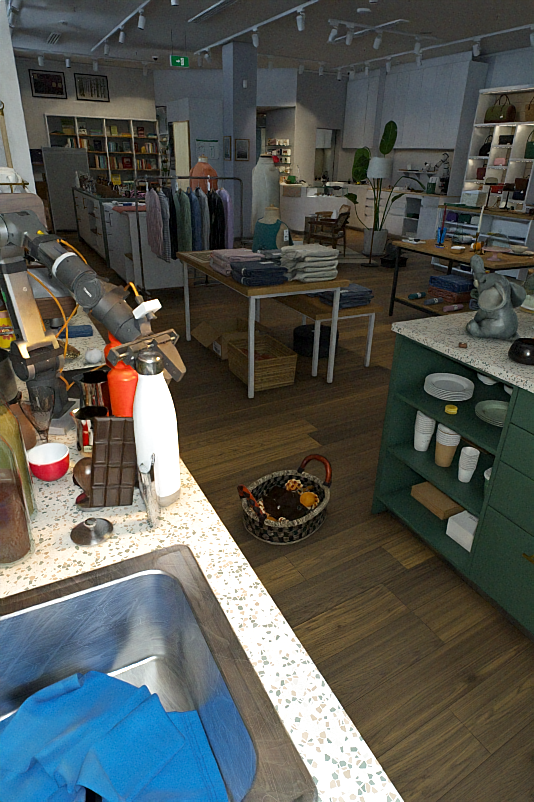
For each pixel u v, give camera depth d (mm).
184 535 834
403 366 2018
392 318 5274
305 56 9407
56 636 723
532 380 1475
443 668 1646
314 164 11715
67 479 967
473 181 8900
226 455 2781
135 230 5444
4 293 1051
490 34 7252
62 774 628
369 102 10767
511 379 1522
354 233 11215
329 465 2339
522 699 1556
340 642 1725
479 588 1926
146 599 774
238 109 8772
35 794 635
